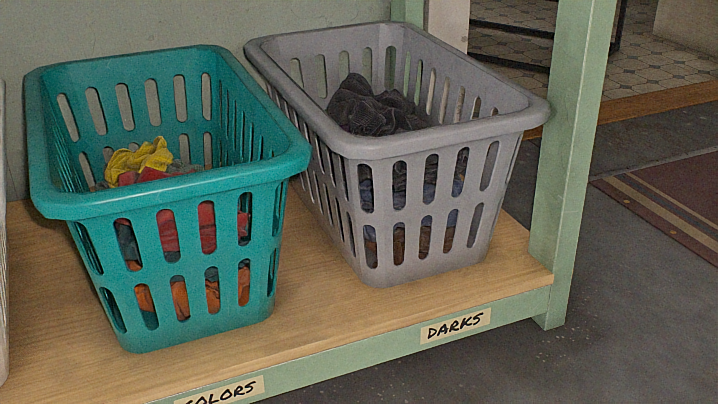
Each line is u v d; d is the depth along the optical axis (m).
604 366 1.107
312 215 1.285
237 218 0.990
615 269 1.329
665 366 1.106
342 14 1.457
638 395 1.054
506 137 1.015
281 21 1.413
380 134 1.210
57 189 0.816
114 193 0.803
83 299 1.078
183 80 1.388
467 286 1.097
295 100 1.047
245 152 1.125
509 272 1.127
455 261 1.124
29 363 0.958
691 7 2.407
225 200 0.883
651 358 1.122
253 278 0.974
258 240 0.940
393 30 1.379
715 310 1.223
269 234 0.944
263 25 1.402
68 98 1.202
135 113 1.254
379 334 1.033
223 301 0.976
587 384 1.074
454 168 1.008
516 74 2.240
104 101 1.228
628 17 2.782
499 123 0.967
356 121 1.191
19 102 1.287
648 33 2.599
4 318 0.972
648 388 1.066
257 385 0.982
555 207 1.081
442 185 1.018
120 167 1.180
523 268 1.136
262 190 0.897
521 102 1.056
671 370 1.098
